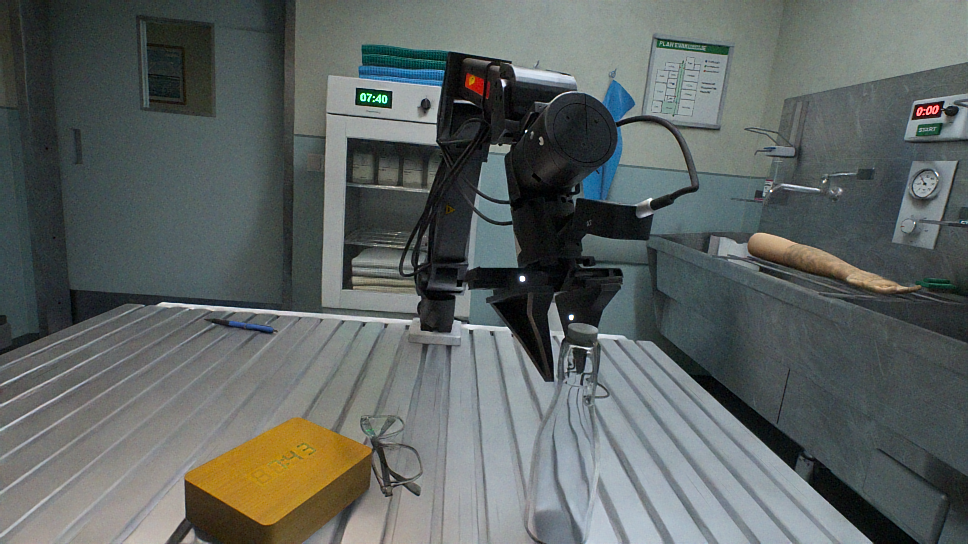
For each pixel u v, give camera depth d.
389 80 1.967
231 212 2.622
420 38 2.341
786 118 2.298
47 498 0.409
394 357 0.773
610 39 2.388
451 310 0.853
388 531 0.422
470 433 0.566
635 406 0.673
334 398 0.619
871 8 1.884
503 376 0.734
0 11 2.223
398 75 1.976
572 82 0.443
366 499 0.441
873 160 1.804
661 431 0.611
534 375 0.746
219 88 2.494
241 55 2.468
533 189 0.414
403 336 0.895
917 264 1.605
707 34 2.408
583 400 0.375
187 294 2.699
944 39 1.589
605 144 0.369
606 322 2.685
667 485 0.502
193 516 0.390
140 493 0.423
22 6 2.231
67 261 2.628
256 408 0.578
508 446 0.547
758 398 1.701
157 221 2.611
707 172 2.547
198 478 0.391
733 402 2.558
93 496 0.415
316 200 2.469
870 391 1.166
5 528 0.373
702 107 2.472
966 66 1.498
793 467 2.094
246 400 0.605
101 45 2.424
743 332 1.679
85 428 0.509
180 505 0.413
